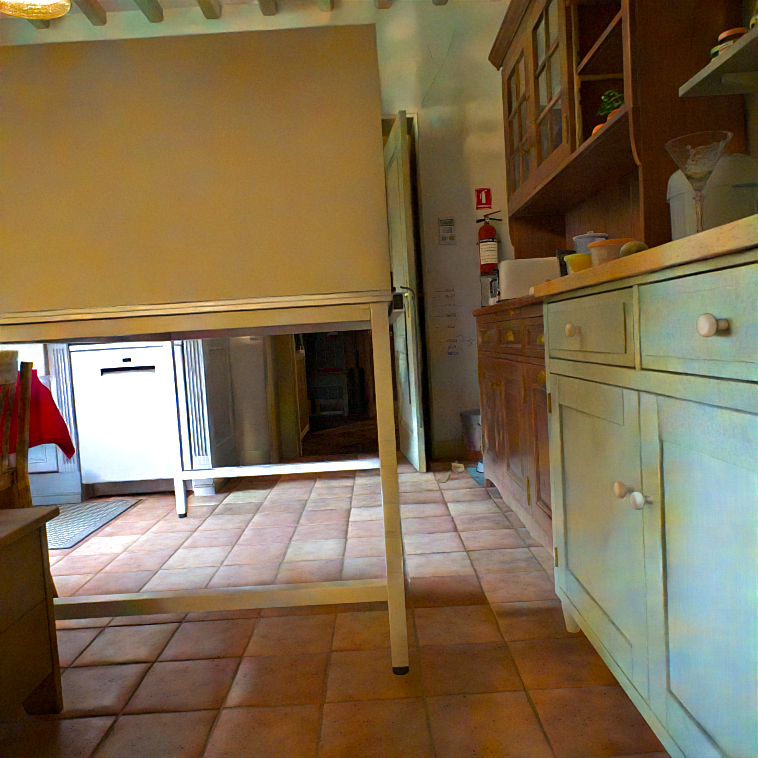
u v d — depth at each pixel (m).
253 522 2.786
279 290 1.387
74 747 1.264
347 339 6.657
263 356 3.907
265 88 1.358
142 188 1.372
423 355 4.200
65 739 1.293
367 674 1.472
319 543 2.443
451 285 3.907
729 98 1.605
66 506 3.269
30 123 1.363
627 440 1.102
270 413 3.939
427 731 1.249
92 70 1.356
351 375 6.526
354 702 1.361
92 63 1.355
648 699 1.081
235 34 1.351
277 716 1.329
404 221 3.473
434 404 3.954
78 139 1.365
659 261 0.895
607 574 1.267
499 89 3.832
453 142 3.851
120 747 1.256
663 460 0.983
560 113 2.433
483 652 1.540
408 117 3.830
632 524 1.102
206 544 2.517
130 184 1.371
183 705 1.389
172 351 2.893
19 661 1.257
